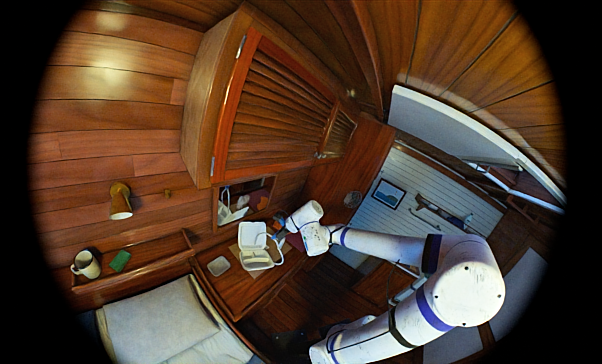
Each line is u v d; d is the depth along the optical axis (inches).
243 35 8.35
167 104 12.92
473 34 2.38
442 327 3.48
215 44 8.98
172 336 9.52
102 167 8.14
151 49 8.10
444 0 2.01
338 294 55.94
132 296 12.32
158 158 14.63
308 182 59.99
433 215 49.17
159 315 11.34
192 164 12.75
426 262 9.78
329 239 23.17
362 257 71.40
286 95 15.06
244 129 13.17
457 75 6.09
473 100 6.99
